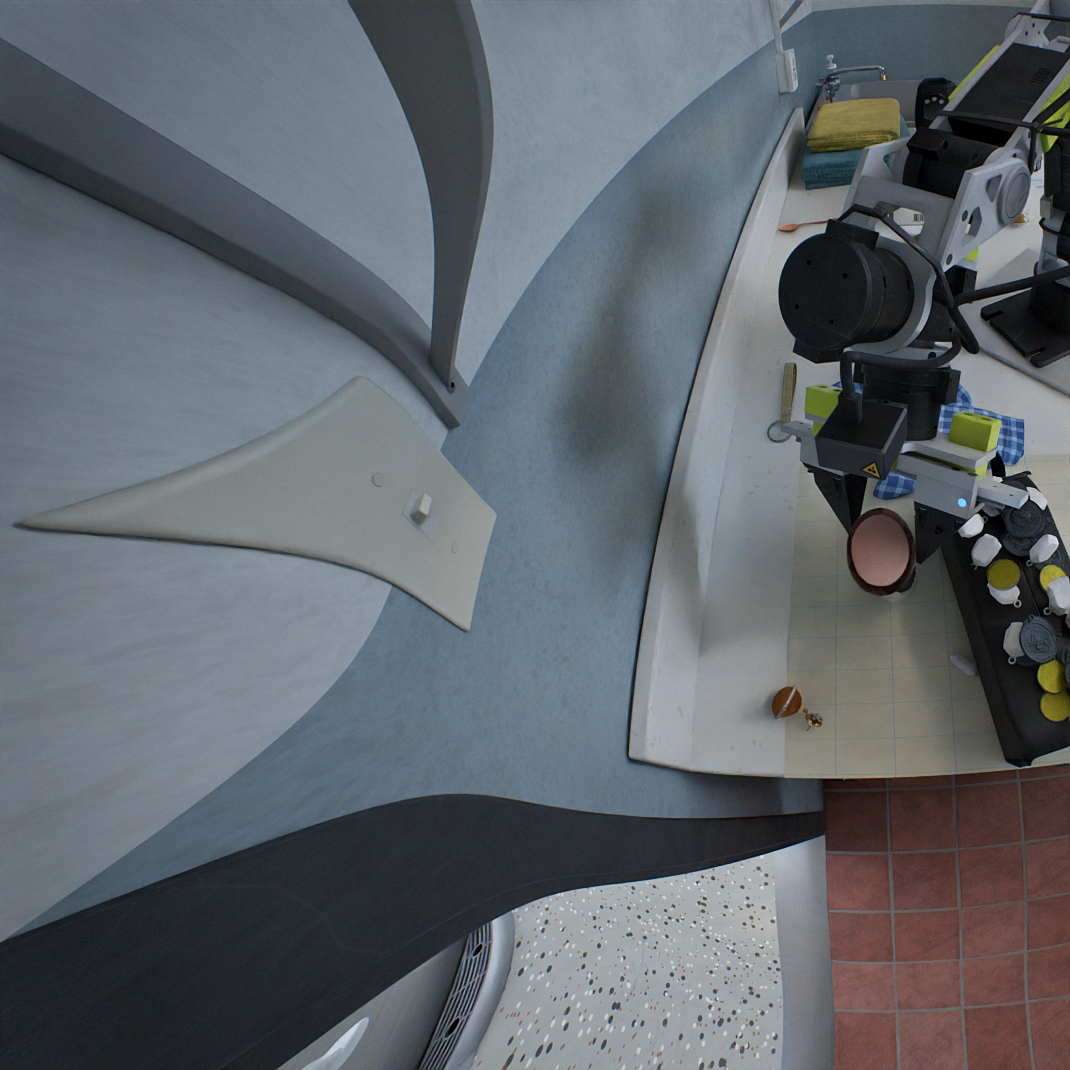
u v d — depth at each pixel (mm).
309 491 123
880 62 1416
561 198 267
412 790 147
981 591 420
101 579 106
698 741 437
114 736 108
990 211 281
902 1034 805
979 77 287
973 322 693
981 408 623
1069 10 280
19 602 102
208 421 114
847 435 291
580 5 251
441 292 135
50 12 118
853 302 252
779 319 726
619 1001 839
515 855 183
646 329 434
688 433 505
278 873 121
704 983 862
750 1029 812
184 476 109
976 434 357
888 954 931
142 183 110
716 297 624
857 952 935
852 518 428
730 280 640
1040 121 263
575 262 306
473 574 208
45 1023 108
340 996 139
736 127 645
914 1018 824
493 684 215
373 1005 773
